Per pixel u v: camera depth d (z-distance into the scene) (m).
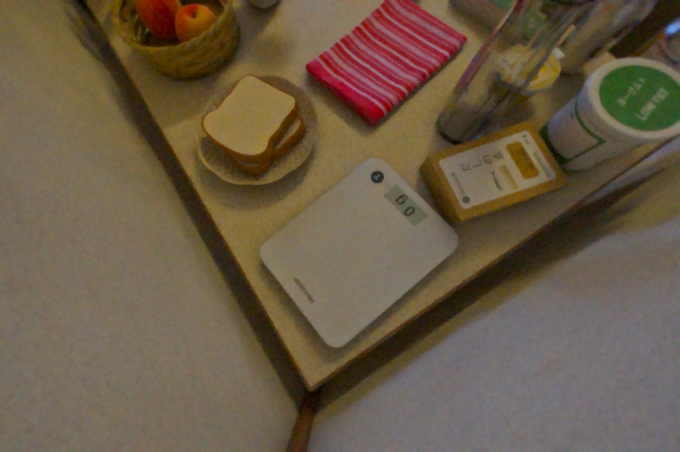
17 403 0.117
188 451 0.180
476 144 0.363
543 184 0.342
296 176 0.423
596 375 0.158
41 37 0.362
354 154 0.424
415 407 0.244
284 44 0.488
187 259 0.356
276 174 0.405
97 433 0.138
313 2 0.505
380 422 0.258
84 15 0.659
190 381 0.223
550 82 0.366
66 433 0.126
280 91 0.405
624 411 0.130
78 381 0.145
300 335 0.367
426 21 0.455
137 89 0.495
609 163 0.386
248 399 0.285
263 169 0.404
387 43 0.456
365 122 0.436
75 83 0.372
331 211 0.384
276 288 0.385
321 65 0.448
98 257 0.213
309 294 0.359
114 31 0.532
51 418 0.125
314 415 0.385
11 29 0.304
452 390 0.233
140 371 0.184
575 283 0.271
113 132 0.388
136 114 0.549
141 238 0.286
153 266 0.275
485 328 0.303
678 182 0.343
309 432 0.335
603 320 0.197
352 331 0.344
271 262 0.374
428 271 0.353
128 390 0.168
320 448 0.284
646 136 0.276
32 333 0.139
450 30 0.444
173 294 0.277
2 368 0.120
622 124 0.282
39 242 0.174
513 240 0.372
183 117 0.469
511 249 0.371
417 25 0.458
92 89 0.415
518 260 0.460
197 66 0.459
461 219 0.341
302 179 0.421
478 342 0.283
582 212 0.487
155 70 0.500
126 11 0.461
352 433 0.272
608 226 0.353
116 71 0.612
